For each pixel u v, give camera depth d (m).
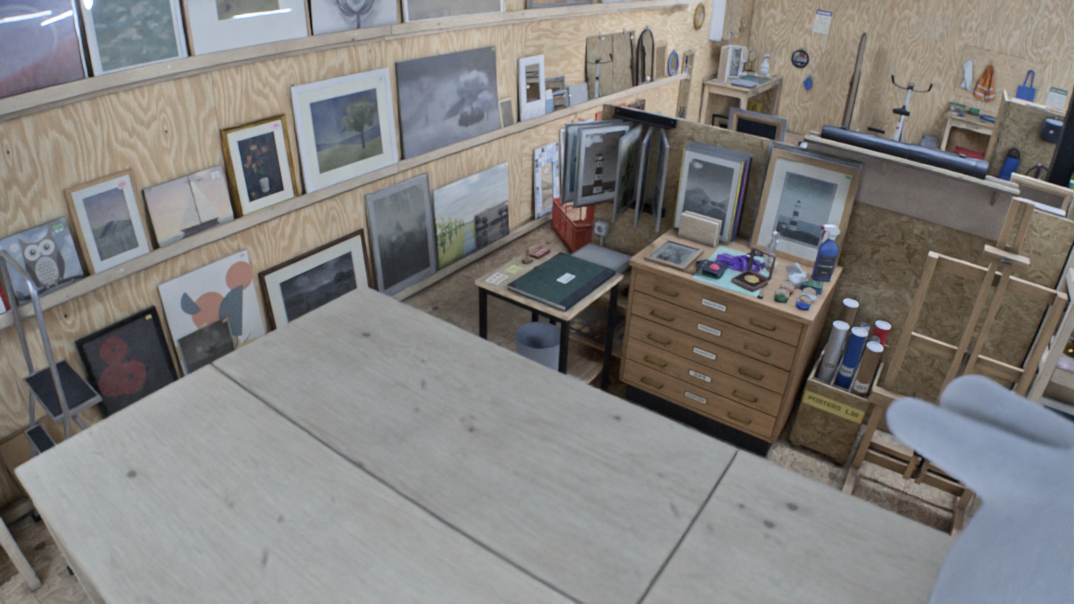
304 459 0.984
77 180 2.390
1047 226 2.543
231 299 3.216
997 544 0.523
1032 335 2.742
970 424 0.620
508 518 0.911
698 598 0.804
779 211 3.166
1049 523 0.484
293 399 1.108
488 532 0.887
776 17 8.348
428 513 0.910
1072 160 3.592
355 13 3.272
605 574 0.834
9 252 2.202
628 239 3.842
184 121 2.728
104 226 2.528
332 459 0.989
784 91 8.692
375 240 3.985
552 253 3.350
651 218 3.699
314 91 3.270
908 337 2.659
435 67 3.941
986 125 6.869
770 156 3.112
